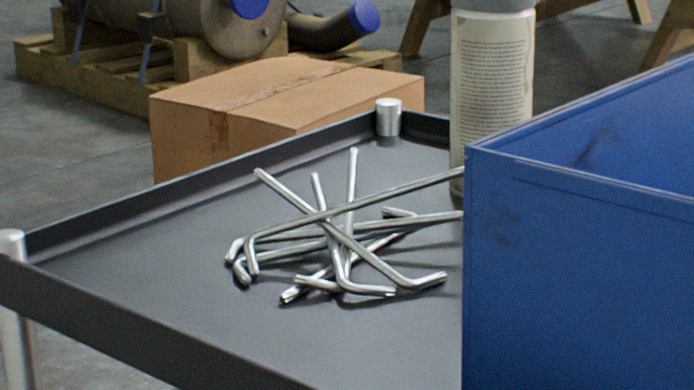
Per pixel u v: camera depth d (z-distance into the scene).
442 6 4.556
